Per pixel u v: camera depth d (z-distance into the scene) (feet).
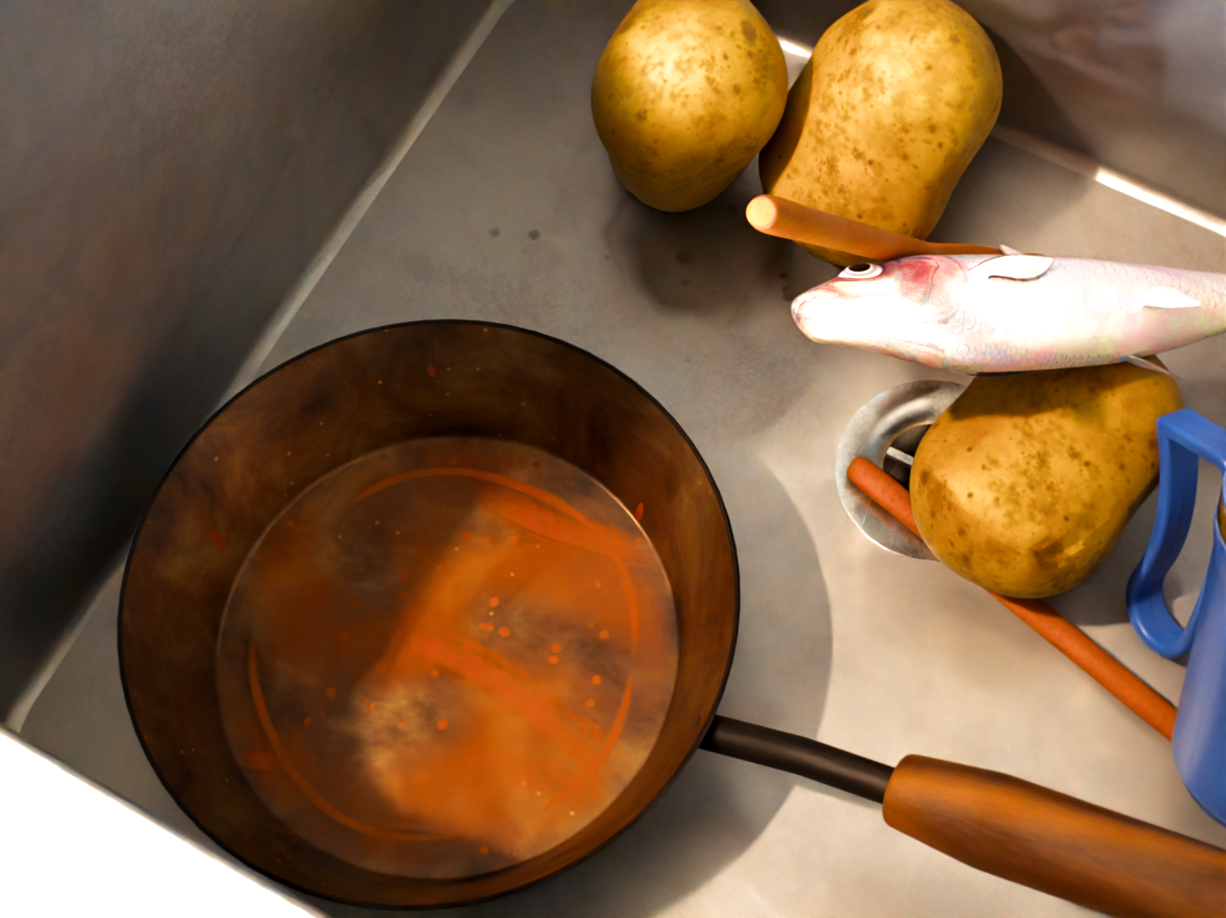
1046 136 2.632
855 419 2.505
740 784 2.335
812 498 2.472
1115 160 2.600
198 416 2.559
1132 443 2.246
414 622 2.436
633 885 2.297
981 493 2.235
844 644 2.394
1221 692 2.089
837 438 2.501
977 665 2.370
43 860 1.462
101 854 1.460
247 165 2.410
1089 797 2.296
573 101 2.730
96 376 2.308
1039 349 2.149
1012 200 2.618
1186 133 2.481
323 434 2.490
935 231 2.608
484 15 2.788
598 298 2.605
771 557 2.445
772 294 2.589
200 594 2.426
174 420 2.509
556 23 2.784
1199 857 1.964
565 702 2.381
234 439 2.425
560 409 2.461
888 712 2.356
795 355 2.551
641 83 2.379
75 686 2.446
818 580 2.427
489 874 2.301
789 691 2.376
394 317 2.617
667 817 2.326
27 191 2.046
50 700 2.441
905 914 2.259
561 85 2.742
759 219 1.817
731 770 2.343
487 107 2.737
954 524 2.252
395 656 2.420
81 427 2.324
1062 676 2.357
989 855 2.035
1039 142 2.642
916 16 2.409
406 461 2.522
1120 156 2.587
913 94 2.384
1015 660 2.369
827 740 2.348
